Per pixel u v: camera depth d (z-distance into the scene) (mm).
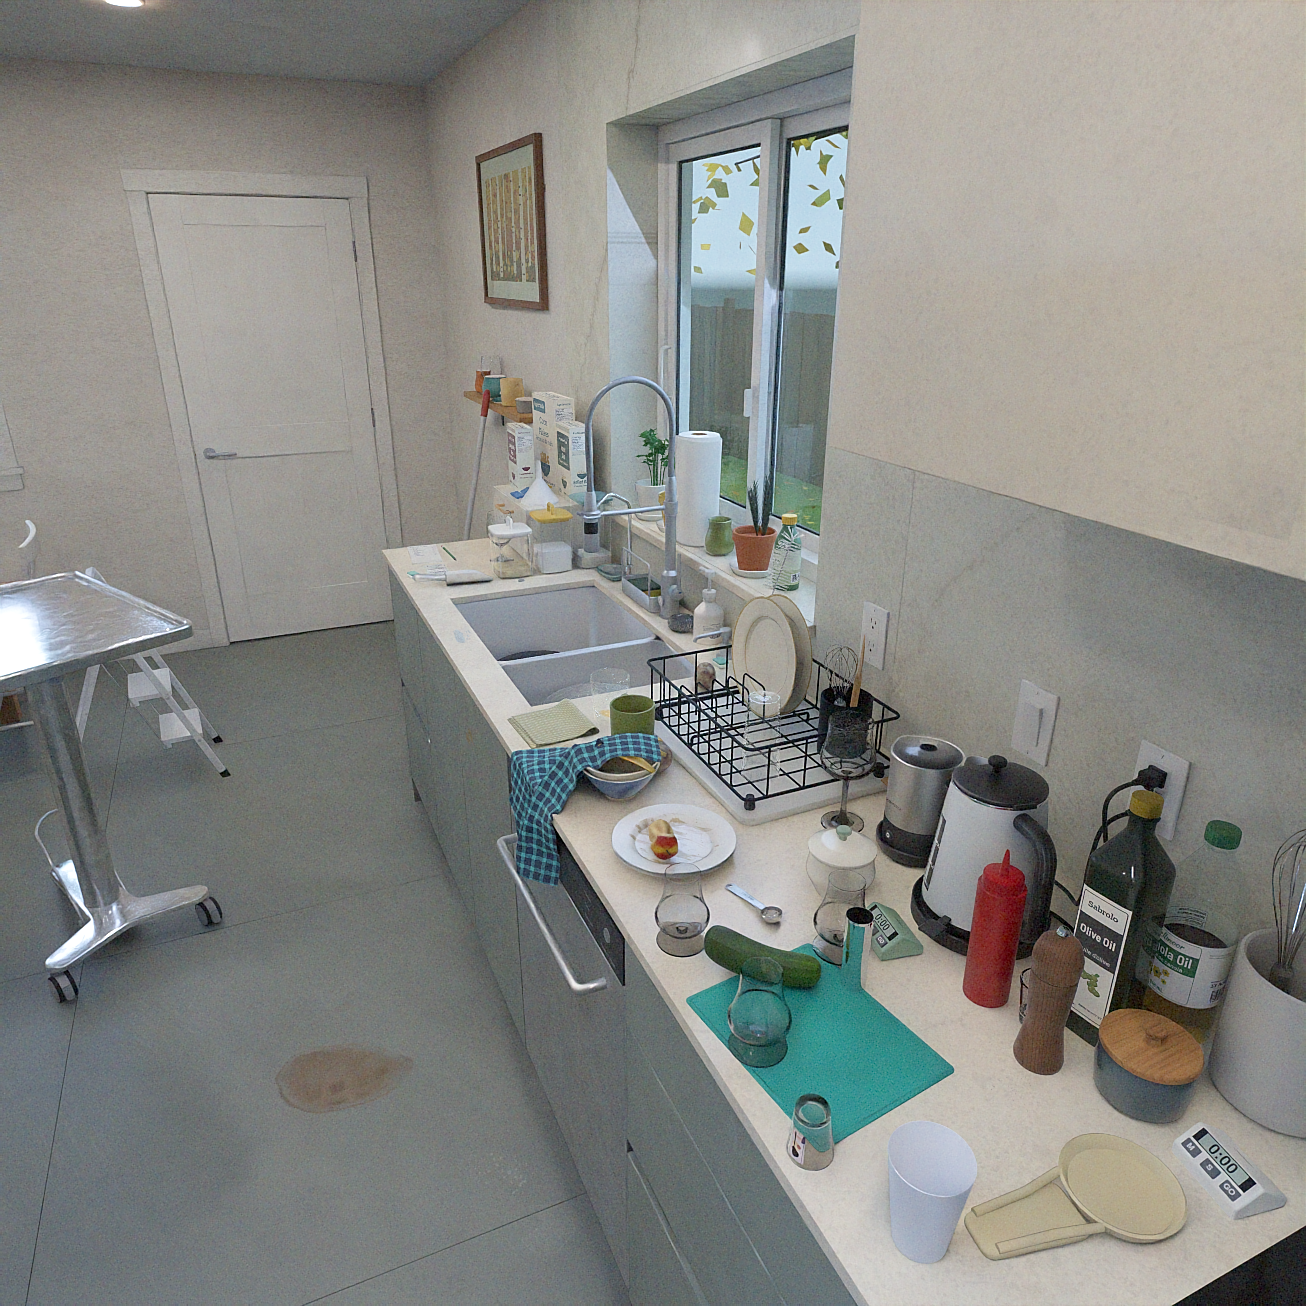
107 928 2511
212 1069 2199
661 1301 1430
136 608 2429
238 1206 1878
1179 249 695
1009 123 819
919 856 1379
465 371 4287
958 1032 1093
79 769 2454
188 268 4060
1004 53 812
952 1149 847
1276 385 646
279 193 4085
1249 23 626
